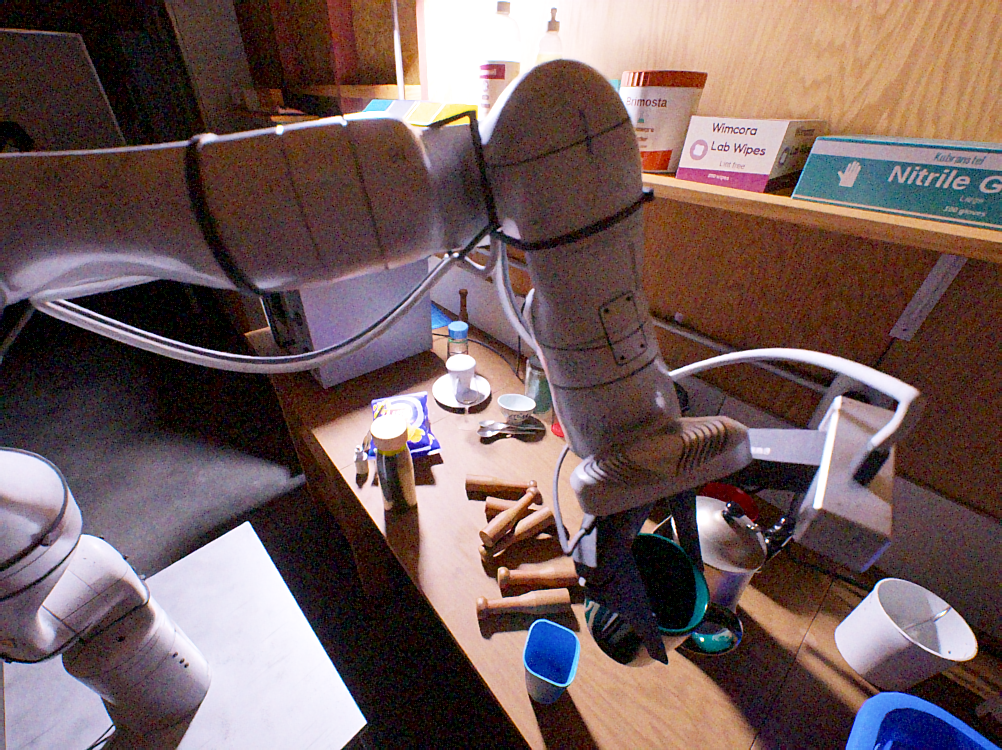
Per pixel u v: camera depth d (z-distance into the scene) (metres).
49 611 0.394
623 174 0.182
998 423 0.536
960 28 0.453
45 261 0.188
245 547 0.787
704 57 0.641
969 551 0.595
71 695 0.590
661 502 0.797
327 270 0.187
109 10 3.436
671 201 0.757
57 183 0.165
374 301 1.026
